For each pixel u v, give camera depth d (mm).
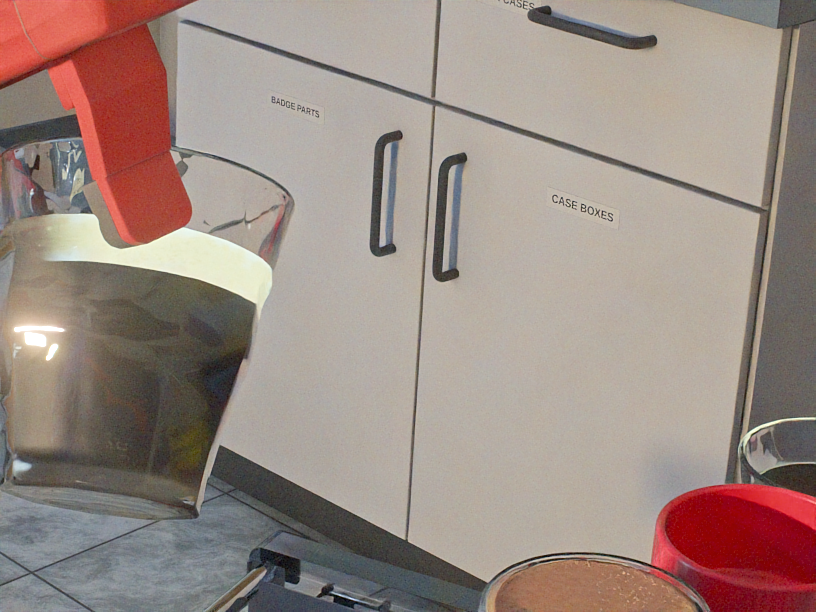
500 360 2334
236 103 2543
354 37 2369
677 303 2134
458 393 2395
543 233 2240
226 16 2516
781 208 2047
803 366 2184
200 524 2752
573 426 2280
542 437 2318
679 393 2162
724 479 2148
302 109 2461
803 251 2107
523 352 2306
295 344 2577
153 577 2616
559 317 2254
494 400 2356
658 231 2128
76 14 419
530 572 698
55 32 432
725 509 783
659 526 747
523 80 2206
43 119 3369
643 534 2246
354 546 2704
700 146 2063
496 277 2306
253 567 1572
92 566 2632
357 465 2552
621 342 2201
